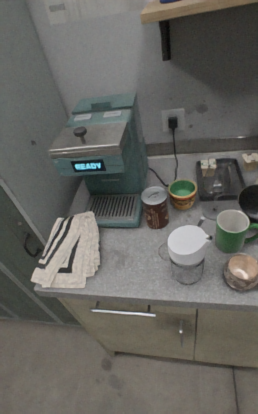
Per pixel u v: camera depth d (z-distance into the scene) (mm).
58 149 602
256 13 665
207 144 960
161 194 700
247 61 750
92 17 724
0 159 605
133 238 749
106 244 751
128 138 652
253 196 695
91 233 747
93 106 719
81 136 572
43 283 667
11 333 1542
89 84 871
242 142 931
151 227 757
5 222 753
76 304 823
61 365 1363
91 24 738
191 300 586
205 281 613
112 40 761
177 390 1196
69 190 966
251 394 1138
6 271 1027
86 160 613
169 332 894
